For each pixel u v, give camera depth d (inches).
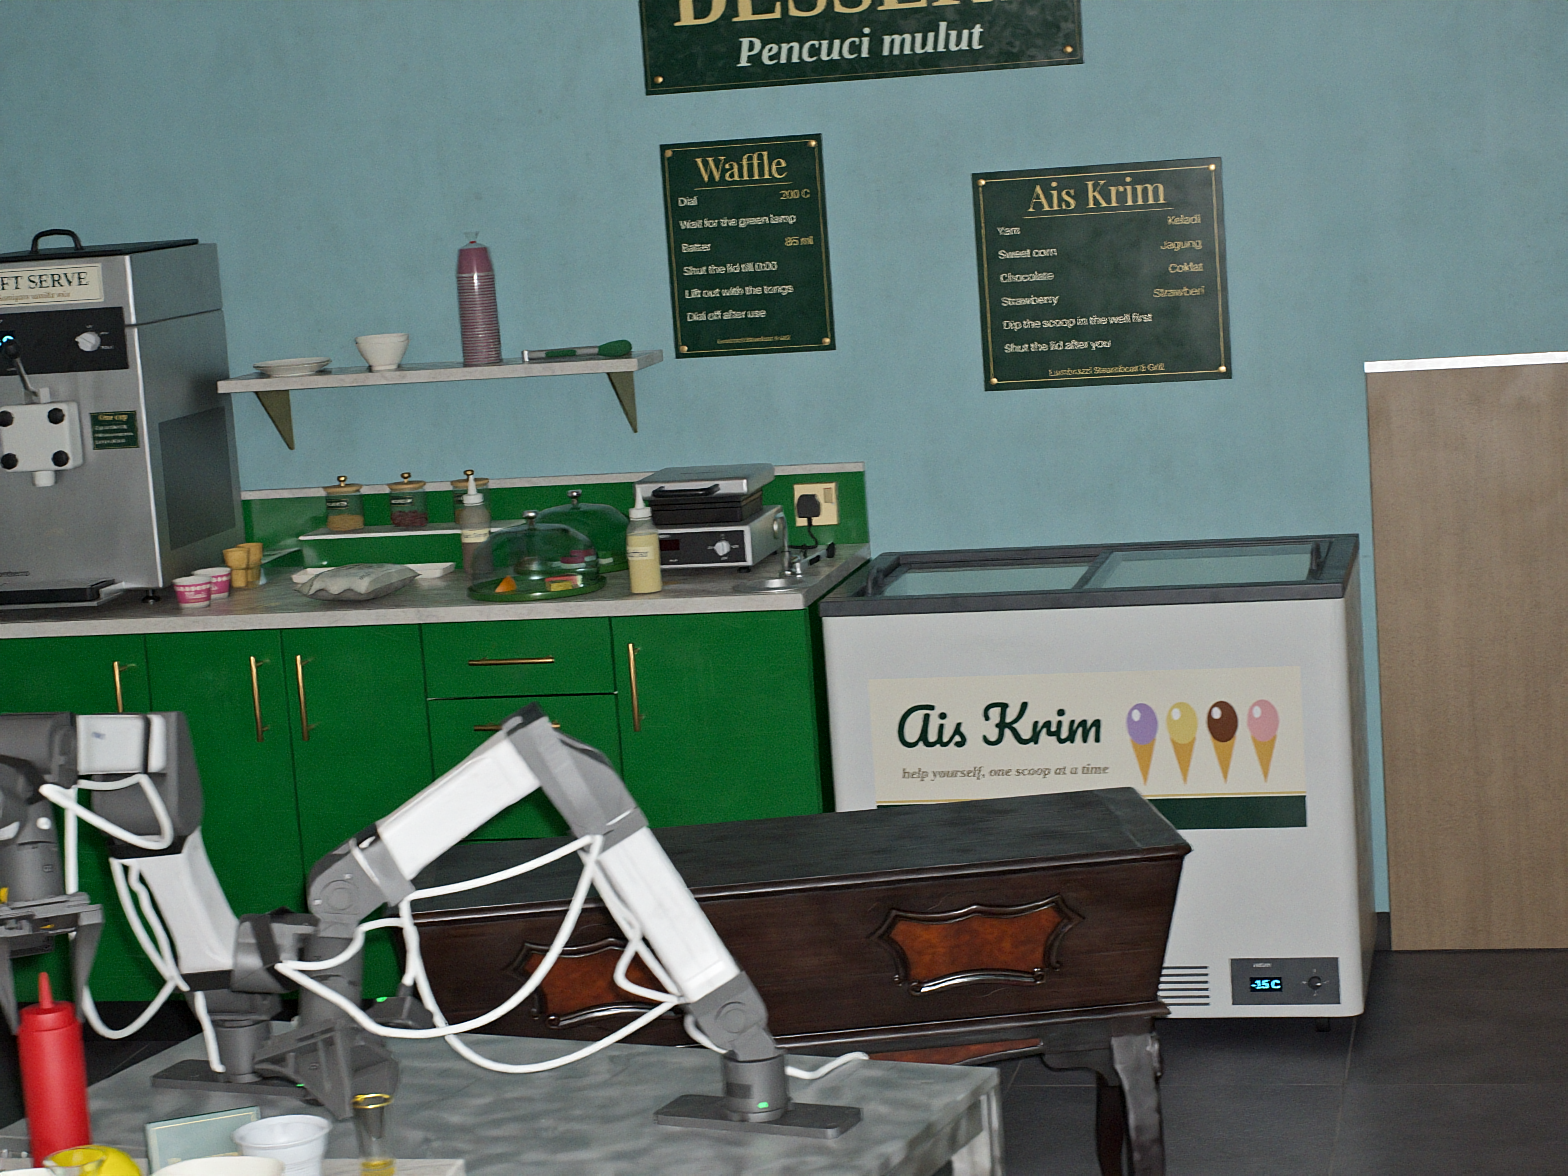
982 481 264.48
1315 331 256.92
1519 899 259.69
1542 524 254.73
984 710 240.66
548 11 266.07
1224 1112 224.96
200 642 253.17
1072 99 258.14
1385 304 255.44
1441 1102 223.76
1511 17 250.04
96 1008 263.07
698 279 265.91
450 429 273.46
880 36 259.58
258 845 254.80
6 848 117.31
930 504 265.69
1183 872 239.38
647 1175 120.83
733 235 264.71
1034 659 239.27
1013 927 188.45
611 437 270.57
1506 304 253.47
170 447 262.40
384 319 273.18
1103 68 257.24
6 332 259.29
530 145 268.15
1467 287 253.90
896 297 263.63
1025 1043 191.04
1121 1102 192.32
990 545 265.16
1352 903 237.35
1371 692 260.42
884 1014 189.52
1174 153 257.10
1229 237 257.20
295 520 276.84
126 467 259.00
